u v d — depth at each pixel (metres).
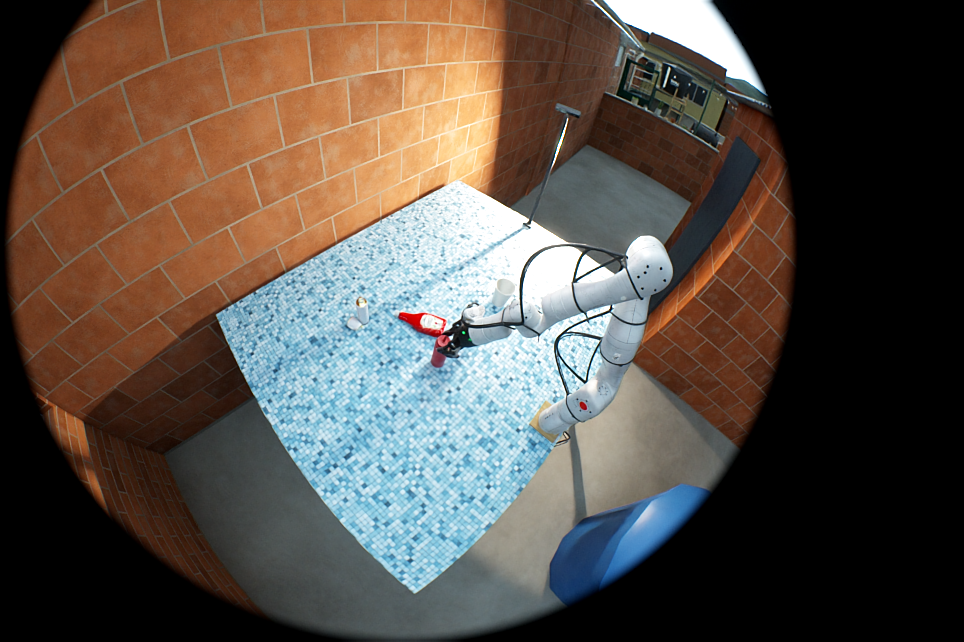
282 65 0.810
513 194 3.139
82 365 0.677
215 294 1.103
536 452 0.748
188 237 0.892
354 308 1.171
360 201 1.467
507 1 1.313
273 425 0.808
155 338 0.948
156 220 0.767
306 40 0.810
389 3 0.911
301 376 0.947
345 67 0.977
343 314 1.148
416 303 1.195
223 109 0.759
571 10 1.867
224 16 0.581
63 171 0.442
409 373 0.973
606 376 0.594
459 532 0.581
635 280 0.419
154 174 0.693
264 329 1.077
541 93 2.298
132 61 0.466
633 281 0.422
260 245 1.161
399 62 1.130
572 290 0.535
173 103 0.630
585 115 3.914
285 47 0.777
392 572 0.488
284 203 1.141
